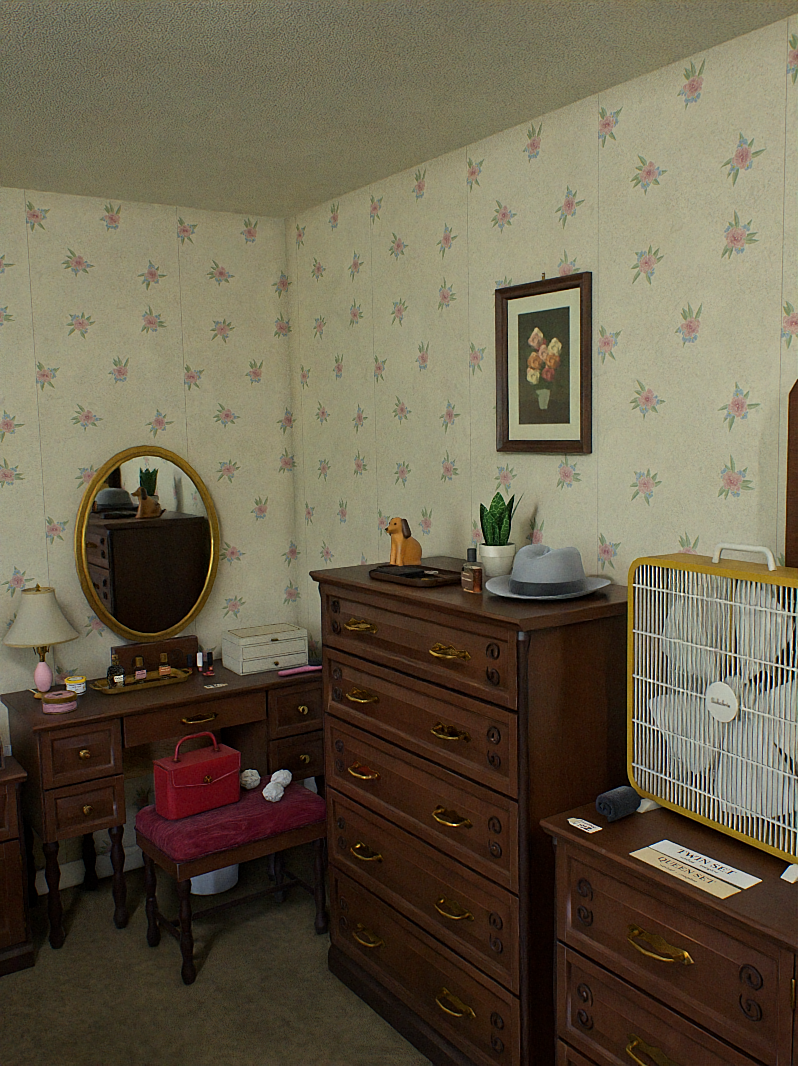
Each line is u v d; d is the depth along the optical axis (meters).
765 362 2.088
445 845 2.389
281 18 1.936
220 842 2.890
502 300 2.749
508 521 2.630
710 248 2.181
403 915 2.588
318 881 3.137
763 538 2.128
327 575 2.732
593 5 1.906
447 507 3.071
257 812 3.009
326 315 3.592
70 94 2.346
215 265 3.652
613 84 2.357
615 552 2.493
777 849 1.827
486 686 2.208
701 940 1.750
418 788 2.470
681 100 2.213
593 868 1.970
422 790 2.455
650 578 2.134
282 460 3.876
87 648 3.497
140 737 3.168
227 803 3.059
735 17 1.977
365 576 2.690
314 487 3.772
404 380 3.210
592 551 2.561
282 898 3.372
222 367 3.701
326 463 3.680
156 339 3.548
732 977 1.697
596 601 2.246
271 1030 2.660
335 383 3.578
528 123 2.630
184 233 3.575
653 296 2.325
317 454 3.731
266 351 3.798
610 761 2.289
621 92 2.355
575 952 2.029
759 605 1.822
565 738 2.199
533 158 2.625
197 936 3.161
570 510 2.617
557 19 1.969
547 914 2.212
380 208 3.245
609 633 2.252
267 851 2.994
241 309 3.725
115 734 3.120
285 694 3.460
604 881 1.948
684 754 2.016
